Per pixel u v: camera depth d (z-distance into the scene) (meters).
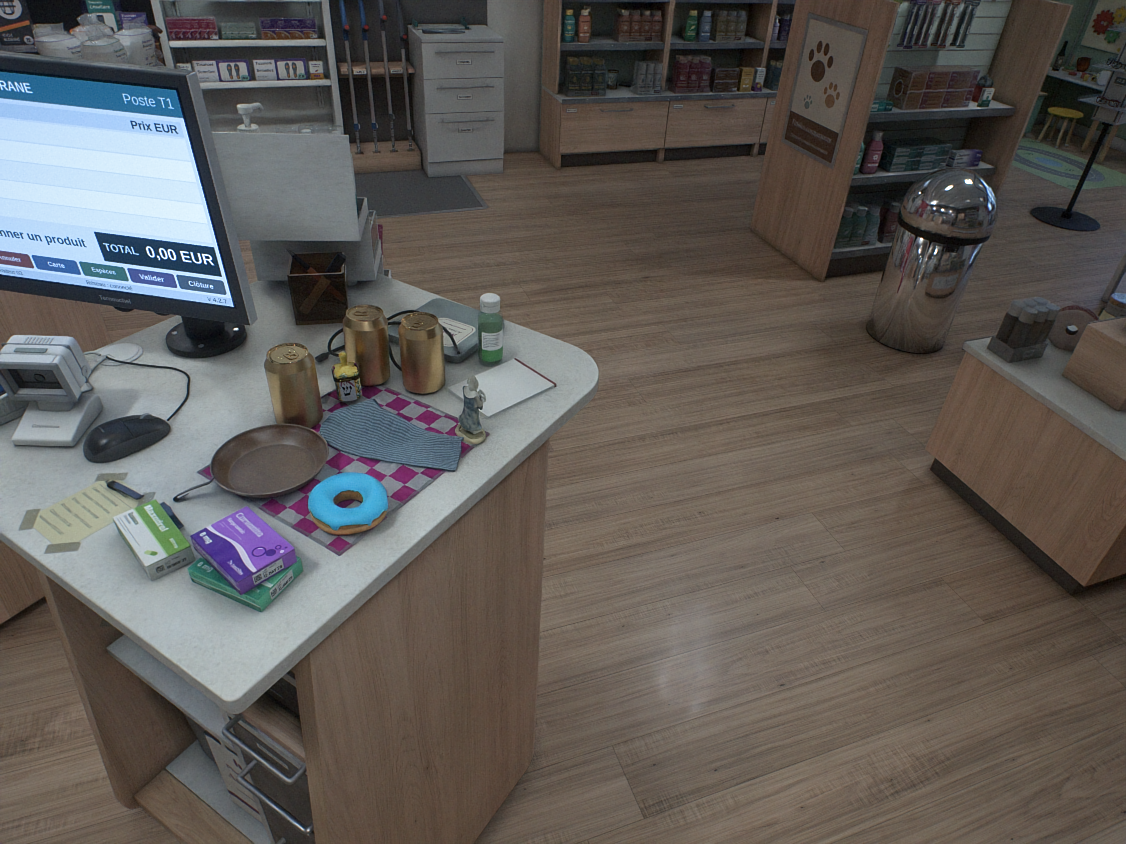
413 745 1.179
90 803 1.652
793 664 2.053
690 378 3.173
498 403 1.173
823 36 3.677
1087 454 2.154
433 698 1.180
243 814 1.566
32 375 1.019
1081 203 5.287
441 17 4.792
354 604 0.868
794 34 3.872
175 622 0.820
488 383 1.216
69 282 1.079
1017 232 4.759
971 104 3.901
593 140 5.153
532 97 5.280
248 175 1.181
